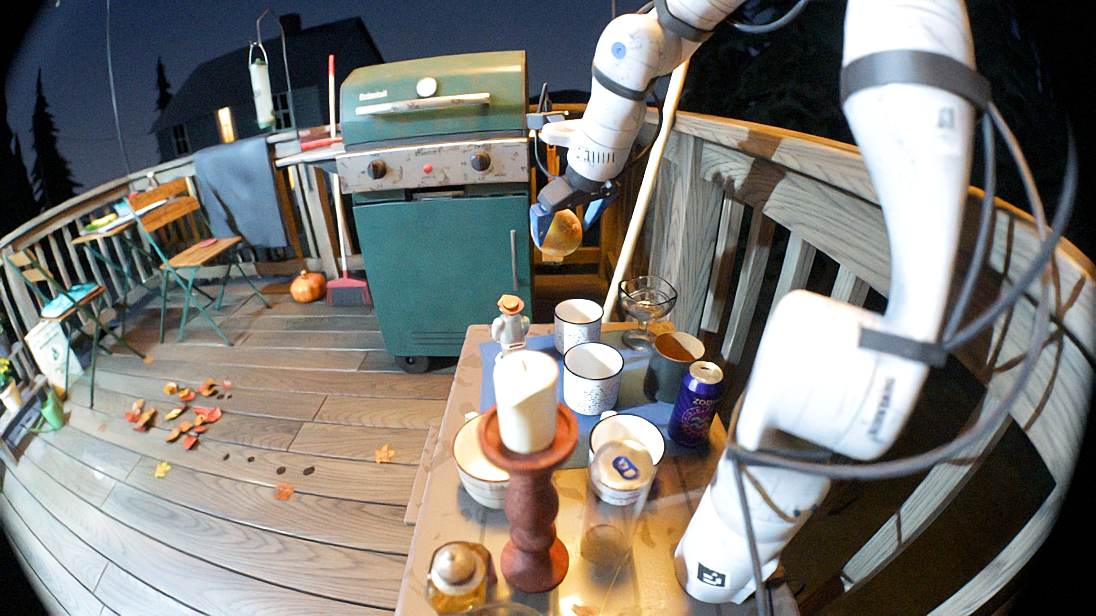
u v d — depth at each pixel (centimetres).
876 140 16.1
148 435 112.1
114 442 105.3
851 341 17.6
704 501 30.5
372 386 144.3
